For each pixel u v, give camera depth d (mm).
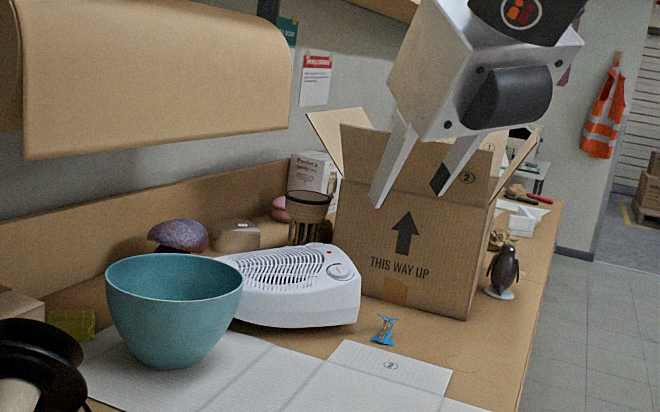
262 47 965
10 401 564
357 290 994
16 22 544
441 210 1106
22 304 691
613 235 6022
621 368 3081
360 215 1155
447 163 557
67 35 598
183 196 1287
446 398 854
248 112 942
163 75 741
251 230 1323
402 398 837
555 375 2910
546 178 4976
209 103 841
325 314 966
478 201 1076
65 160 1003
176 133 783
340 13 1910
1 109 568
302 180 1705
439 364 956
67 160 1007
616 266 4929
